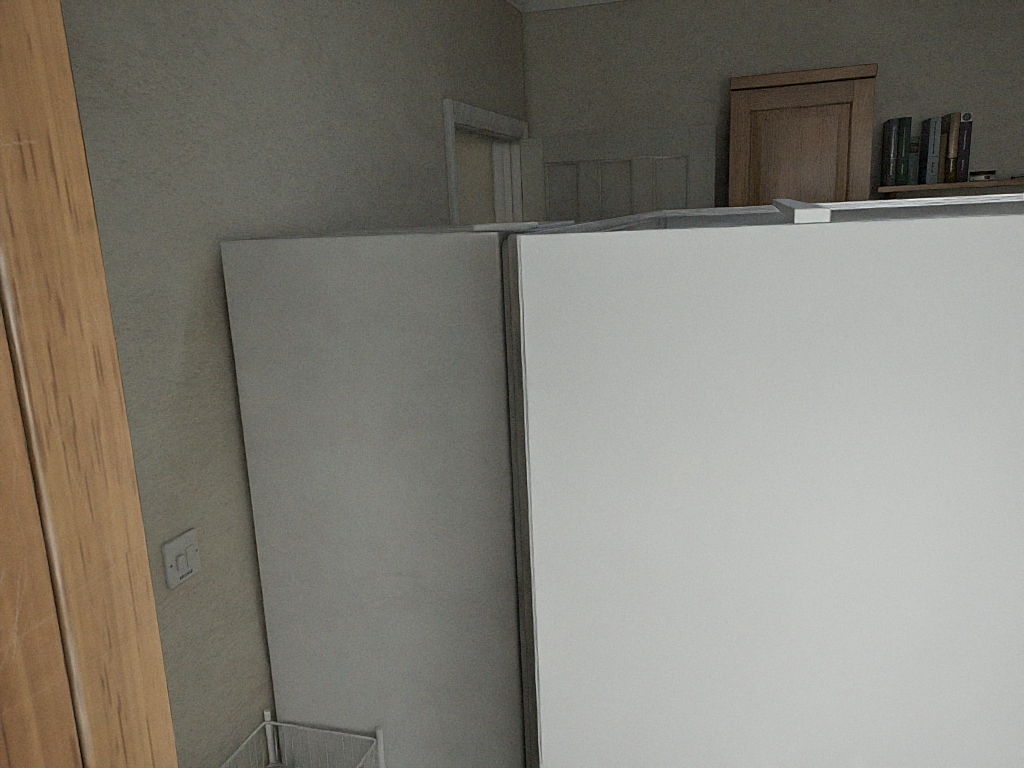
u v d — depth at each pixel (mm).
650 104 3448
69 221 116
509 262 1370
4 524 106
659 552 983
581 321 948
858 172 2983
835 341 871
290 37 1820
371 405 1509
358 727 1686
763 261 875
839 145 2985
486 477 1471
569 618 1039
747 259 879
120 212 1351
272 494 1621
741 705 996
